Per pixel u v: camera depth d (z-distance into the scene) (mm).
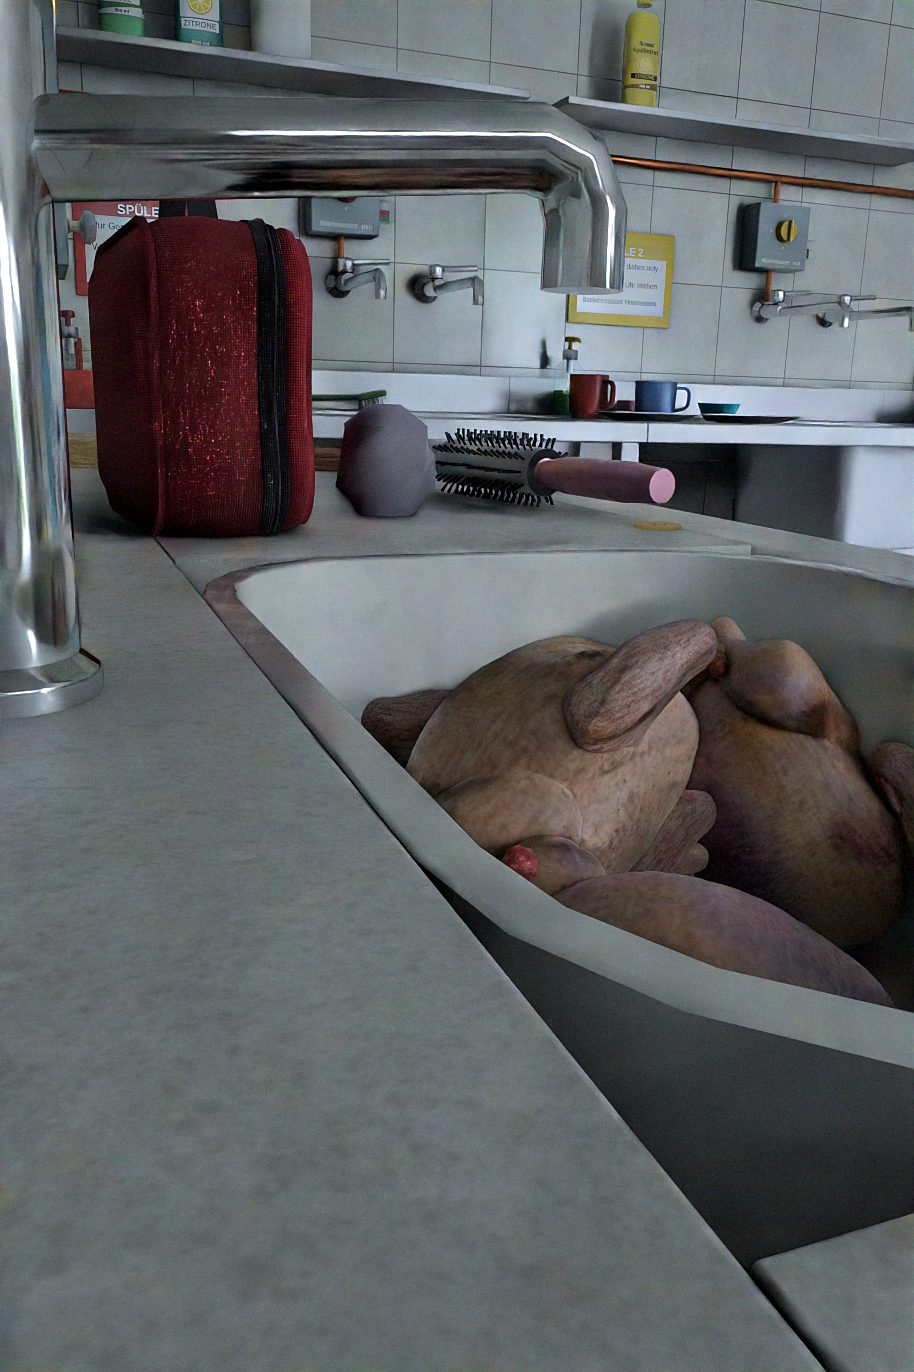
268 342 517
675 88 2382
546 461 737
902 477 2214
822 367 2689
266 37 1955
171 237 493
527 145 264
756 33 2417
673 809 367
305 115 245
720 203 2486
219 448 516
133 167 236
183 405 508
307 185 253
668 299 2491
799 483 2276
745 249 2515
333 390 2261
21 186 225
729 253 2524
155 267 489
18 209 225
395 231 2243
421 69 2184
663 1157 144
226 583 418
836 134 2368
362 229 2159
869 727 480
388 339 2292
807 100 2501
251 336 514
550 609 529
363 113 250
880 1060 125
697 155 2438
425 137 255
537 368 2425
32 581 242
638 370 2514
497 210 2308
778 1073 132
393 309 2280
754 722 398
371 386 2287
